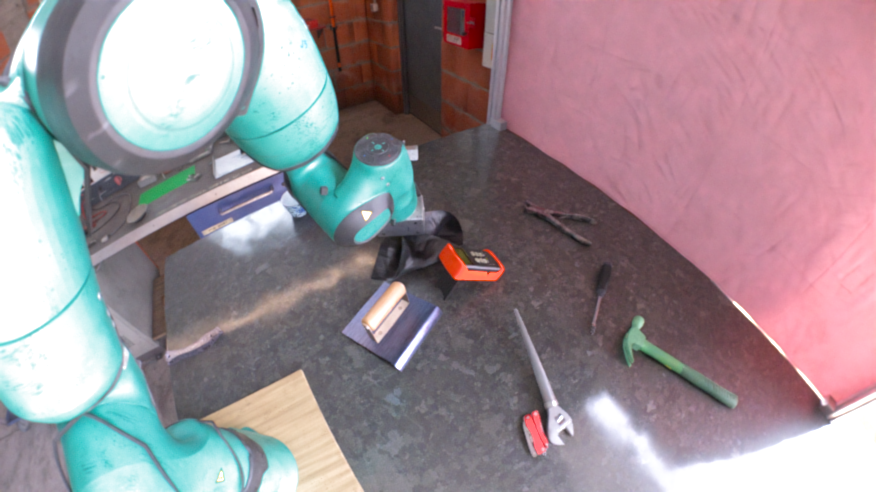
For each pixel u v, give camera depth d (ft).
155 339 4.375
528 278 2.358
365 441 1.589
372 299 2.232
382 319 1.896
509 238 2.631
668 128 2.151
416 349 1.975
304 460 1.457
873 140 0.716
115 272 3.877
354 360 1.930
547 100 3.142
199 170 3.677
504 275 2.379
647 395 1.696
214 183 3.438
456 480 1.448
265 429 1.553
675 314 2.087
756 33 1.160
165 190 3.400
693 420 1.528
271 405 1.658
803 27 0.852
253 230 2.711
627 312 2.128
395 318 2.087
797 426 1.272
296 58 0.636
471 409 1.726
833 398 1.215
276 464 1.277
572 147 3.175
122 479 0.398
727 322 1.990
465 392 1.798
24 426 2.584
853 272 1.047
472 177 3.188
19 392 0.214
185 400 1.628
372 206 1.483
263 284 2.309
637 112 2.332
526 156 3.473
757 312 1.912
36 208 0.237
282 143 0.789
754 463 1.213
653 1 1.675
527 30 2.854
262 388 1.759
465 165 3.330
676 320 2.051
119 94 0.216
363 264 2.451
